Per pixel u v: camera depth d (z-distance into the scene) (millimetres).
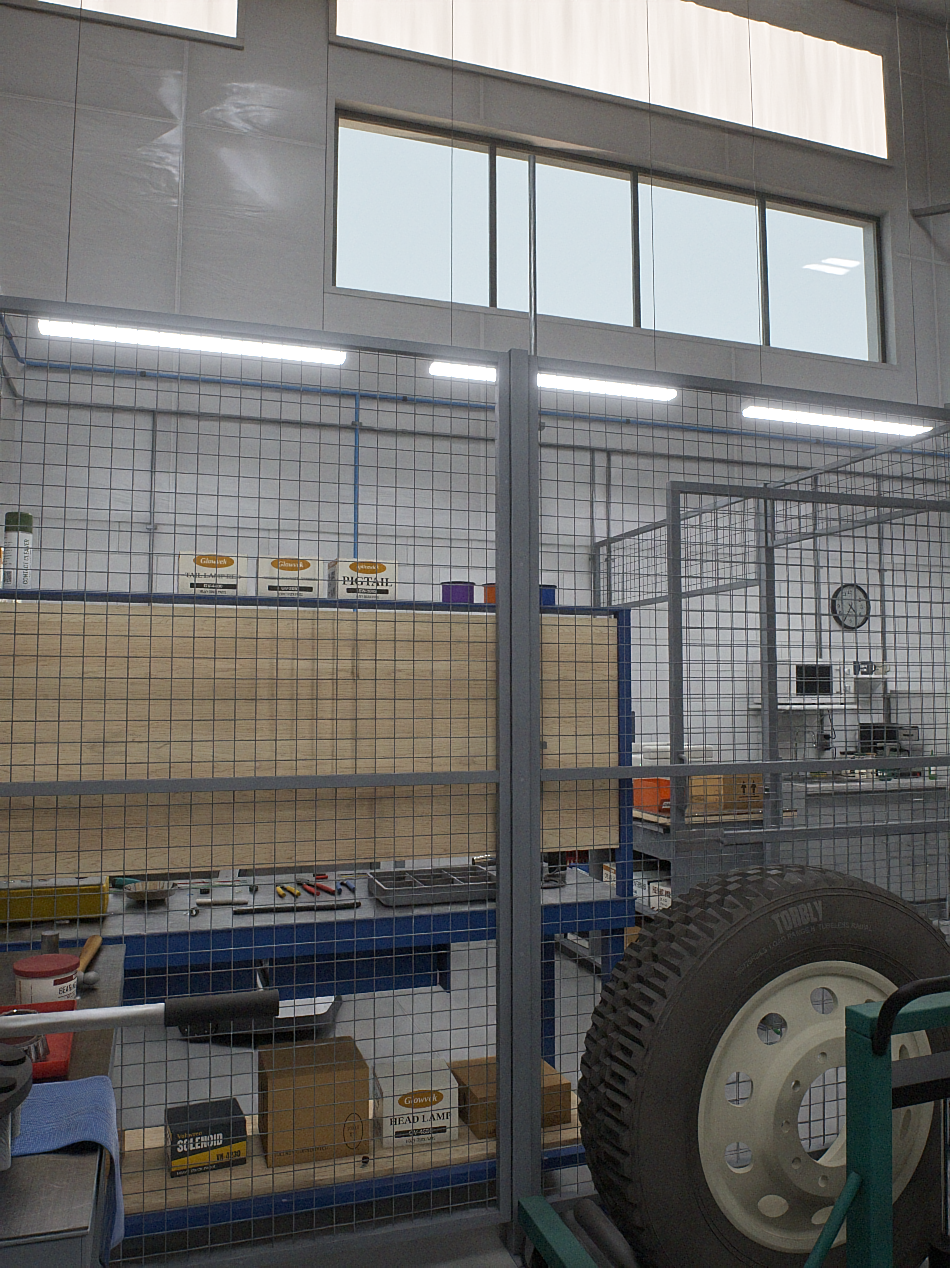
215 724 2353
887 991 2181
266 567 2427
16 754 2204
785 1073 2018
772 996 2095
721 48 6539
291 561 2445
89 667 2268
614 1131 1969
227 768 2355
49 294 5044
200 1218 2295
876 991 2185
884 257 6974
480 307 5830
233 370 5332
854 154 6828
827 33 6830
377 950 2574
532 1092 2470
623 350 6136
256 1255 2225
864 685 6574
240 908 2521
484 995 4562
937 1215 2154
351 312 5573
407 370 5660
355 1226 2559
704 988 1999
